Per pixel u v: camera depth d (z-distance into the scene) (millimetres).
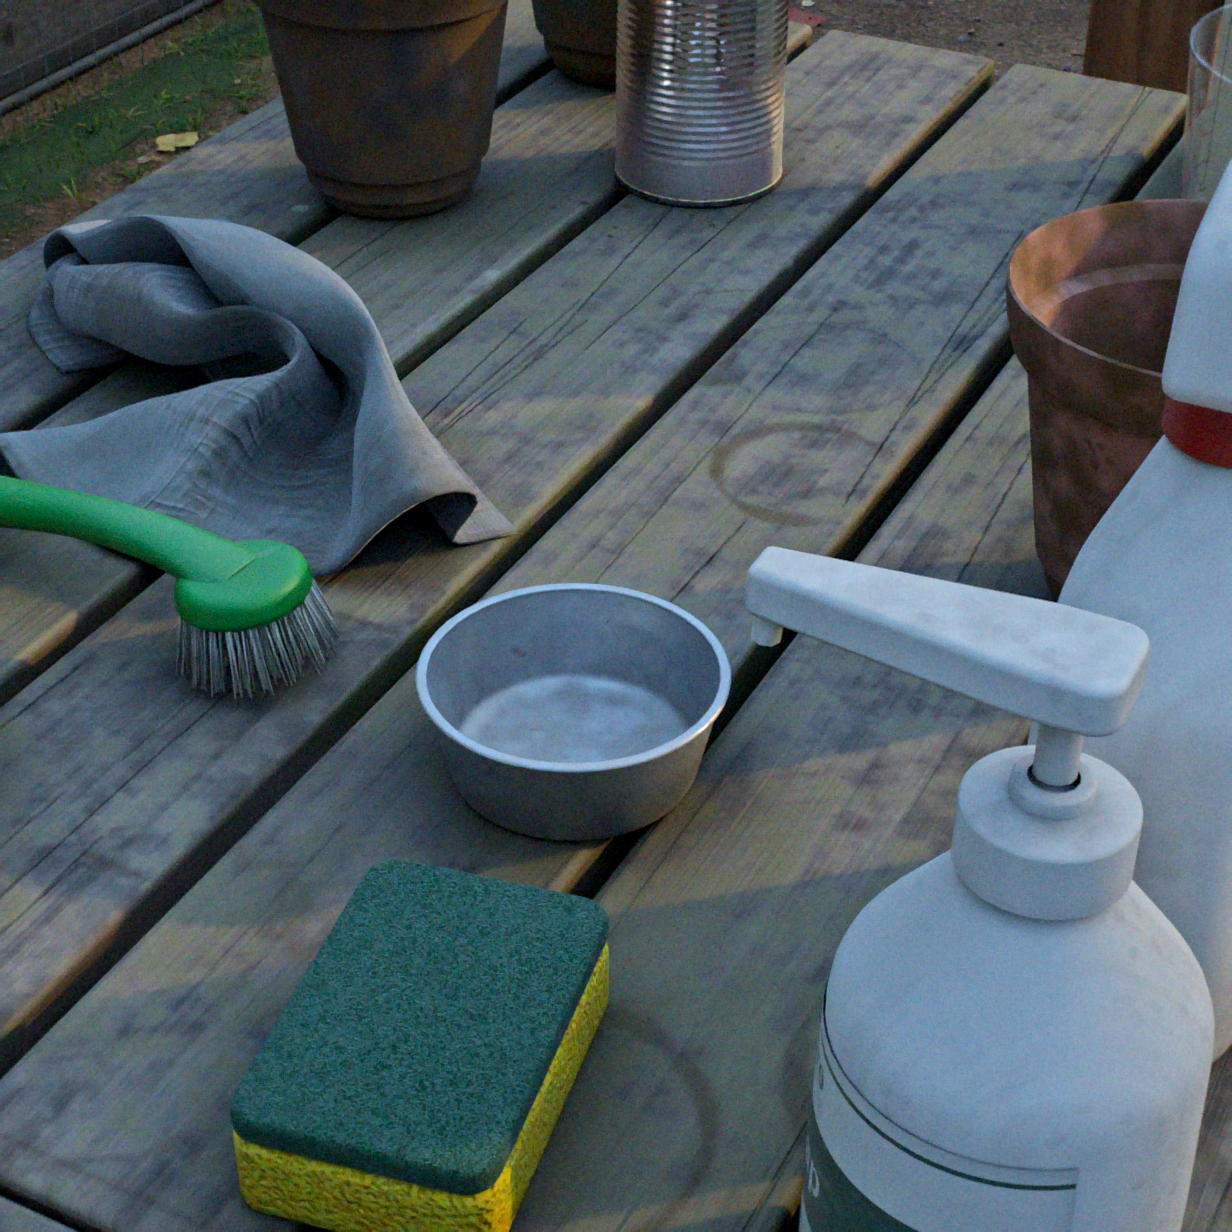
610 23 1051
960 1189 421
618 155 987
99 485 769
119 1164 531
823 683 689
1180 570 491
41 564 741
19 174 2976
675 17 925
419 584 732
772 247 941
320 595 727
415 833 630
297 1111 502
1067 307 702
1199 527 491
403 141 924
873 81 1094
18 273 916
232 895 608
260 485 774
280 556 680
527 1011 528
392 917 555
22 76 3213
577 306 896
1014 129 1047
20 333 873
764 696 684
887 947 430
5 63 3174
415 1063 515
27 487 719
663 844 627
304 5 882
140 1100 547
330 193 954
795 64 1112
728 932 598
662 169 966
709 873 617
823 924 601
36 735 665
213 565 675
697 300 901
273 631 668
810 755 660
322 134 929
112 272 808
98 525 693
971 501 777
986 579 737
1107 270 711
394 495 717
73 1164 531
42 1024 581
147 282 797
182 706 678
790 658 700
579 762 650
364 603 723
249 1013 572
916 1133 420
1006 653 389
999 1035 411
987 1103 411
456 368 853
